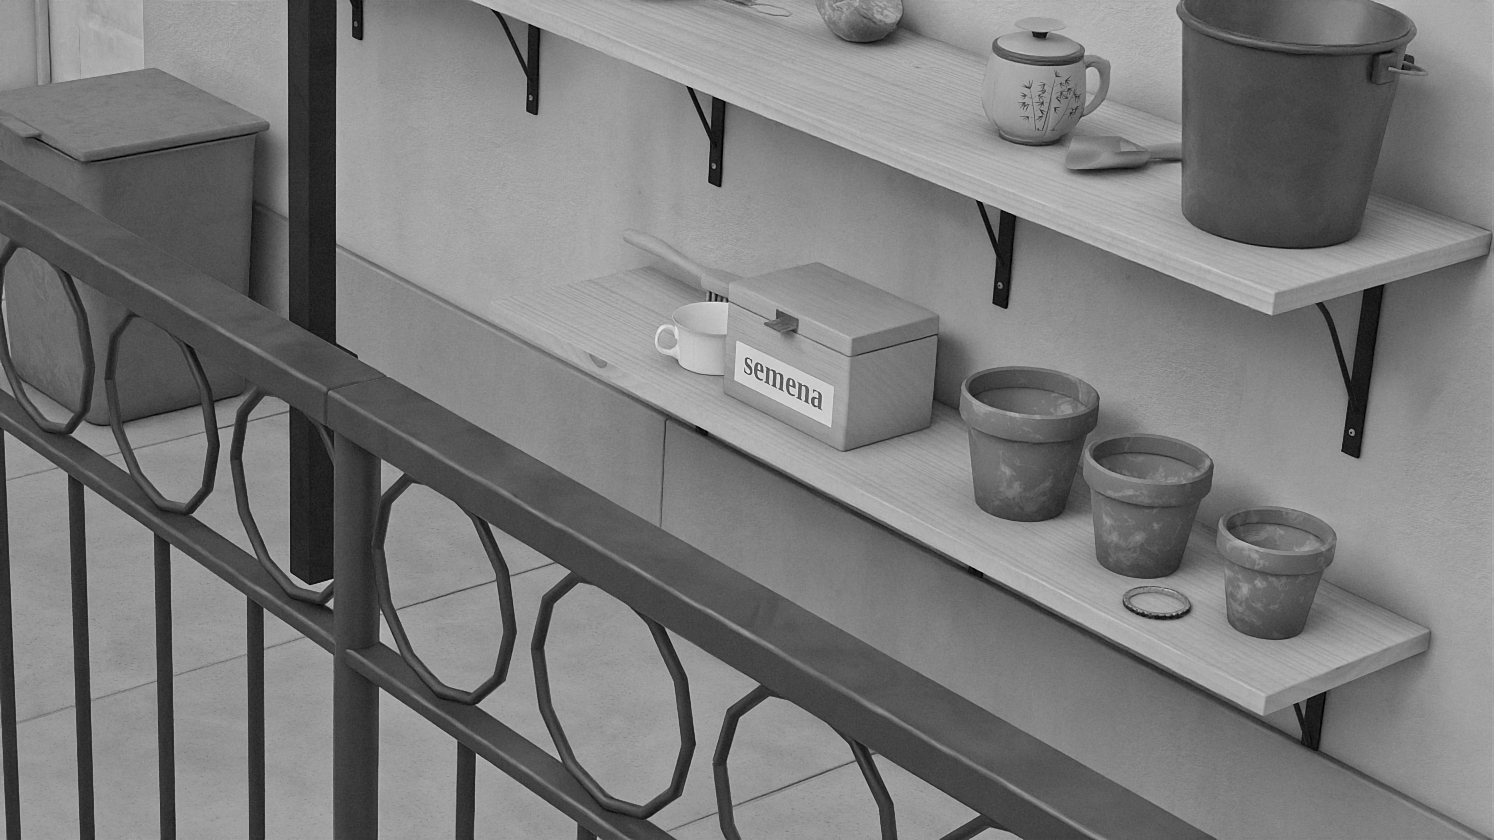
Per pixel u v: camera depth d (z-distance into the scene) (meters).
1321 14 2.764
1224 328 3.028
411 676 1.788
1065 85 2.884
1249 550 2.820
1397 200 2.822
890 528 3.488
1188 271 2.640
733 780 3.459
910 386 3.261
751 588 1.538
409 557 3.956
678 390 3.364
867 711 1.432
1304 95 2.605
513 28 3.850
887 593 3.498
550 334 3.507
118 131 4.197
